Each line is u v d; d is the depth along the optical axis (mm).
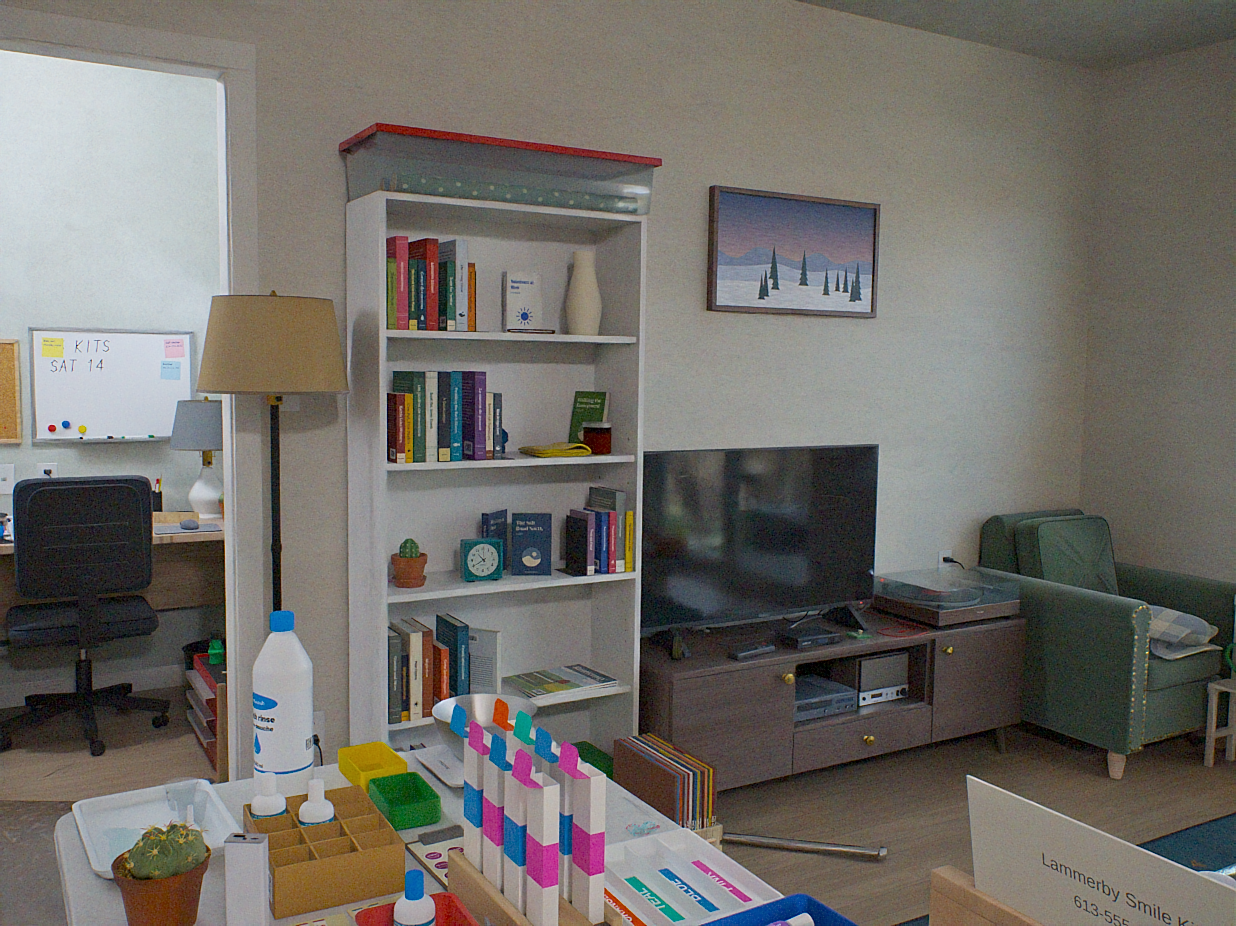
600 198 2998
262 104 2832
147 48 2672
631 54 3367
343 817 1444
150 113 4378
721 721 3234
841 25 3773
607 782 1689
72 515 3686
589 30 3288
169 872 1198
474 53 3111
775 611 3585
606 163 3122
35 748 3854
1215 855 3123
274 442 2695
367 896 1311
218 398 4602
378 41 2970
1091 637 3761
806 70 3713
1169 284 4254
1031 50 4193
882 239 3952
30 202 4193
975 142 4147
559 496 3329
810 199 3726
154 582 4423
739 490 3467
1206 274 4125
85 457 4365
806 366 3823
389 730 3115
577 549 3148
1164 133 4251
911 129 3977
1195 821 3381
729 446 3683
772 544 3554
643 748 3025
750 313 3681
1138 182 4352
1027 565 4122
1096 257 4526
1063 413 4538
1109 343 4487
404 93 3018
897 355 4037
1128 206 4393
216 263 4553
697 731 3193
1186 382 4207
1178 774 3773
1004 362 4332
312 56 2885
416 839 1478
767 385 3743
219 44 2754
